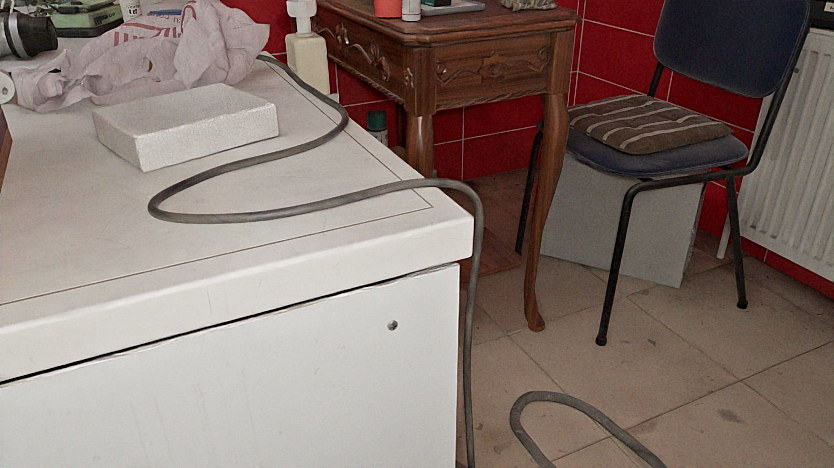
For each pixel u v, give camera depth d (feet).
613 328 5.601
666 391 4.894
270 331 1.351
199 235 1.386
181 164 1.750
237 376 1.364
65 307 1.154
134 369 1.249
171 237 1.379
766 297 5.989
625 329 5.586
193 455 1.406
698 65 5.499
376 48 4.508
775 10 4.760
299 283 1.326
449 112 7.908
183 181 1.590
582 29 8.230
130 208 1.509
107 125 1.776
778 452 4.355
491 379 5.042
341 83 7.125
